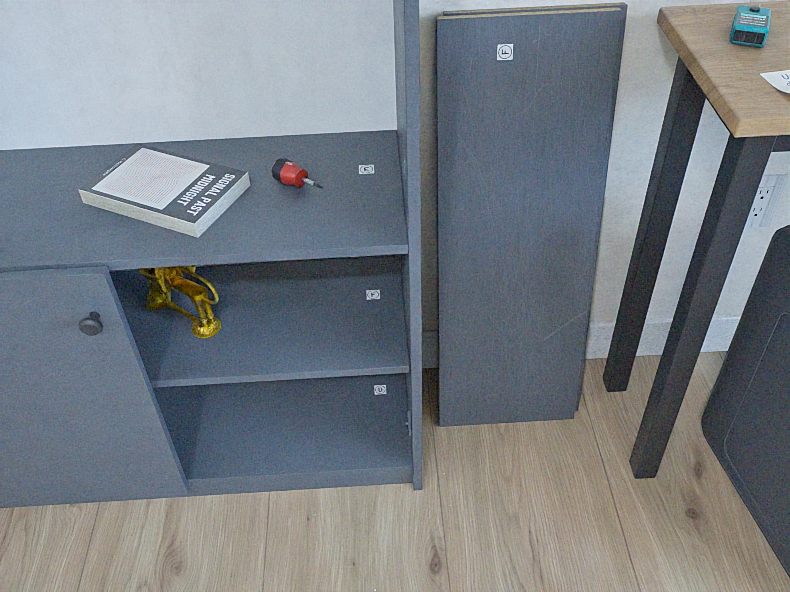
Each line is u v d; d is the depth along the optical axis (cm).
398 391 147.8
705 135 127.9
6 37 108.4
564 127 118.2
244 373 119.6
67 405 116.7
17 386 113.2
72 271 99.9
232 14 107.9
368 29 110.4
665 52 117.4
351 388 148.7
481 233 127.6
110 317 104.7
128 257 101.0
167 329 126.9
